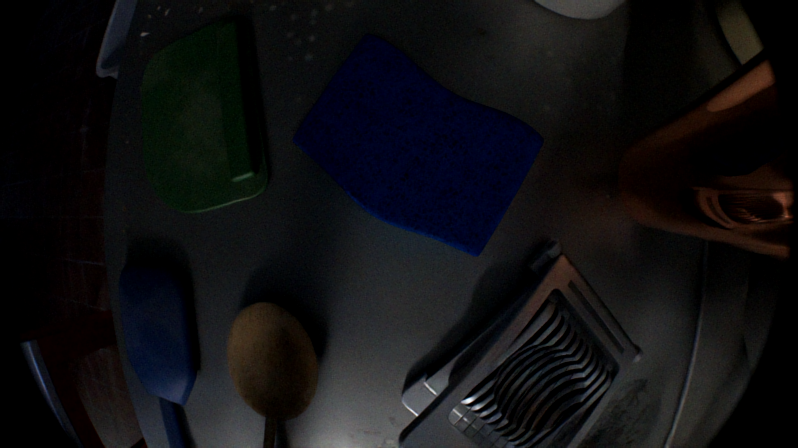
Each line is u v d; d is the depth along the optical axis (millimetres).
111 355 1100
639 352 158
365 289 183
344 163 159
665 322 174
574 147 183
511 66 186
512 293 180
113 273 190
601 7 164
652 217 147
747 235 77
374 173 158
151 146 189
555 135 183
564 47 186
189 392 176
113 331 332
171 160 188
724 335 164
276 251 186
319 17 193
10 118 1217
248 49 189
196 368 180
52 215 1150
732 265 167
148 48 198
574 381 155
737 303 164
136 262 181
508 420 148
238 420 182
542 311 152
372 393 180
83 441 196
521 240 181
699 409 161
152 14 200
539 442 147
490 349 143
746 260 166
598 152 182
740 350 161
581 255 179
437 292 182
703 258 172
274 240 186
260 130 186
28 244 1154
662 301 175
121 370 1094
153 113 190
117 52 462
